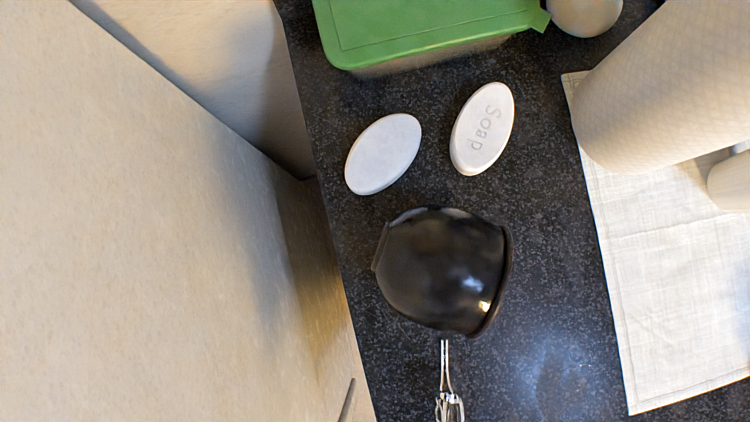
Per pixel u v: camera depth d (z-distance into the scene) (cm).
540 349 38.4
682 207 39.8
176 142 40.3
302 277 80.9
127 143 31.2
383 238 32.0
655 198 39.9
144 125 34.5
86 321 22.1
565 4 39.5
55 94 23.6
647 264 39.1
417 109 41.1
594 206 39.9
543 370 38.1
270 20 44.8
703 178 40.2
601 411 37.6
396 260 30.2
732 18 19.3
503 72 41.6
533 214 39.9
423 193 40.1
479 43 42.0
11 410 15.1
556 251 39.5
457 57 41.8
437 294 29.1
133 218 29.8
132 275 27.9
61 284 20.9
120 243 27.4
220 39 45.7
